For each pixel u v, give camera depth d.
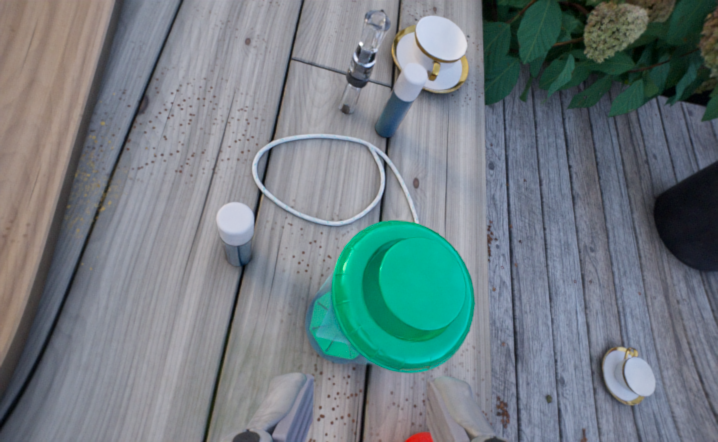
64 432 0.346
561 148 1.155
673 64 0.899
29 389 0.351
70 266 0.392
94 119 0.451
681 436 0.924
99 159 0.437
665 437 0.911
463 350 0.469
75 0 0.469
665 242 1.125
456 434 0.092
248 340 0.411
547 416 0.853
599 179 1.156
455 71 0.618
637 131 1.280
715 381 1.003
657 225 1.140
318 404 0.407
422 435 0.405
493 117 1.126
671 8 0.948
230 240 0.345
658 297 1.055
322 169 0.506
